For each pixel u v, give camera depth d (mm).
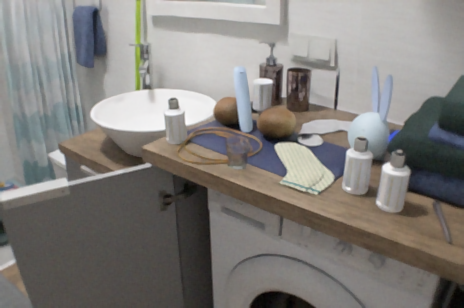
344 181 789
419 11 988
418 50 1027
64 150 1417
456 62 972
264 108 1110
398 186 701
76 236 987
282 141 1010
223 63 1457
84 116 2167
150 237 1099
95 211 990
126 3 1668
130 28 1704
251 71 1394
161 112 1530
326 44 1180
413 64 1049
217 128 1079
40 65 1860
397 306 828
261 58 1351
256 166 890
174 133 989
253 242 1038
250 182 830
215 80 1507
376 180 833
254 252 1049
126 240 1064
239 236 1063
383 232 669
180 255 1181
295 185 807
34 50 1843
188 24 1496
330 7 1142
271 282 1001
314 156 928
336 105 1165
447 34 962
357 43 1130
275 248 998
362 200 763
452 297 1178
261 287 1034
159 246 1124
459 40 948
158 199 1068
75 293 1043
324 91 1250
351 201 761
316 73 1246
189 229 1180
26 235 917
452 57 975
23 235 913
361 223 695
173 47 1583
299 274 938
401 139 761
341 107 1232
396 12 1028
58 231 957
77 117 2129
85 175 1399
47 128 2003
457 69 977
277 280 983
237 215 1057
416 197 768
